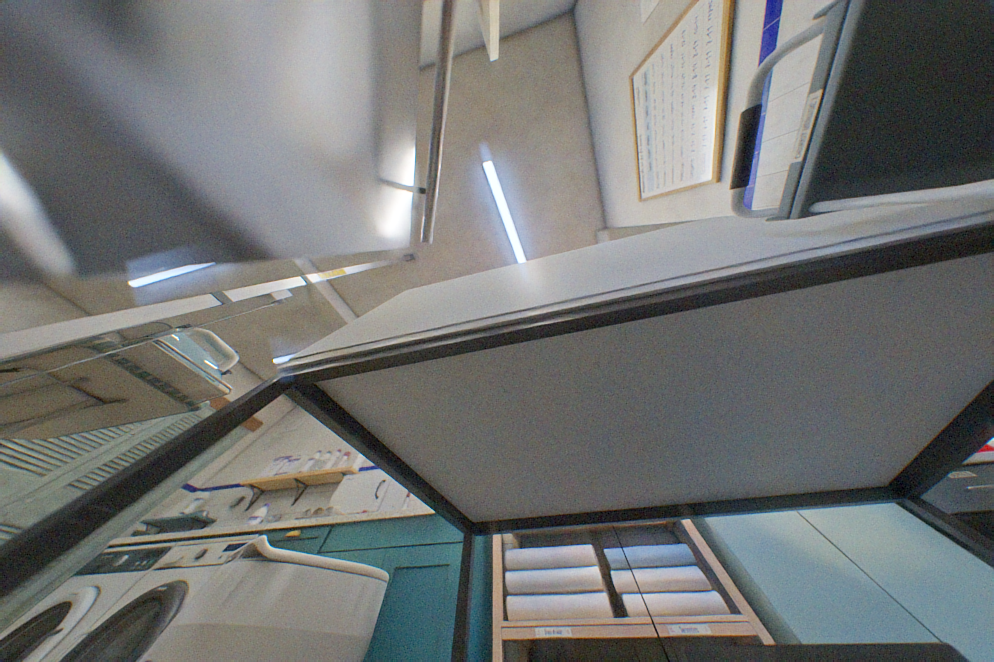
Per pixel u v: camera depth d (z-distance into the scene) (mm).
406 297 926
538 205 2035
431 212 356
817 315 393
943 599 641
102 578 1239
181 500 2209
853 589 690
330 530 1194
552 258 961
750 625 718
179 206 106
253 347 2906
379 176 263
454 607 825
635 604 844
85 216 83
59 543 208
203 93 105
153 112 92
